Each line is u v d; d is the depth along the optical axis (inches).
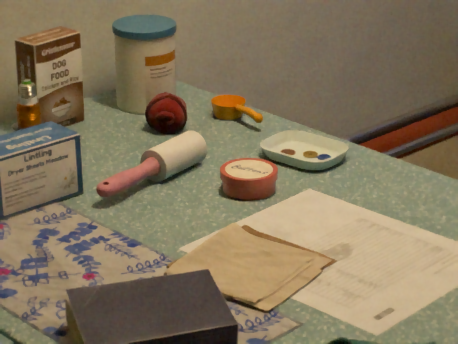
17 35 84.13
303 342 57.97
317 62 106.05
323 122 108.88
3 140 71.24
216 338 57.22
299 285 62.70
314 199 72.60
